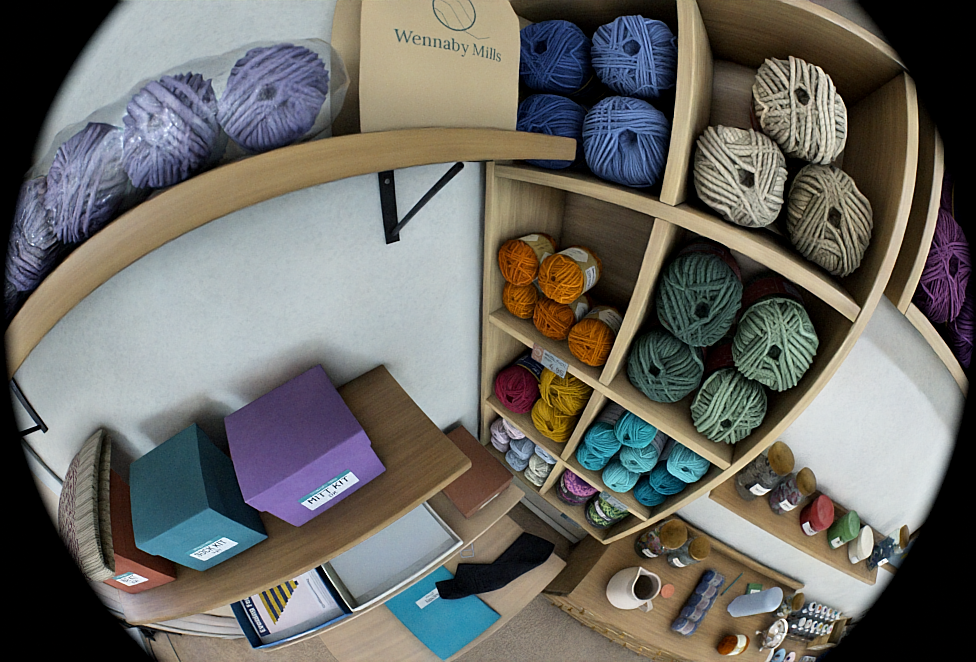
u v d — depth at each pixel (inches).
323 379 11.52
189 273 7.38
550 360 19.00
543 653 26.36
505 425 29.59
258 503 6.47
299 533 8.38
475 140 5.93
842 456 7.68
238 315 10.01
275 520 8.51
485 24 6.12
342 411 10.23
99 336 3.61
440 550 19.88
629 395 15.58
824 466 9.30
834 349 5.35
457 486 22.96
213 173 2.56
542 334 19.72
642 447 16.86
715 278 9.90
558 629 31.55
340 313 14.52
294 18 5.01
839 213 4.17
